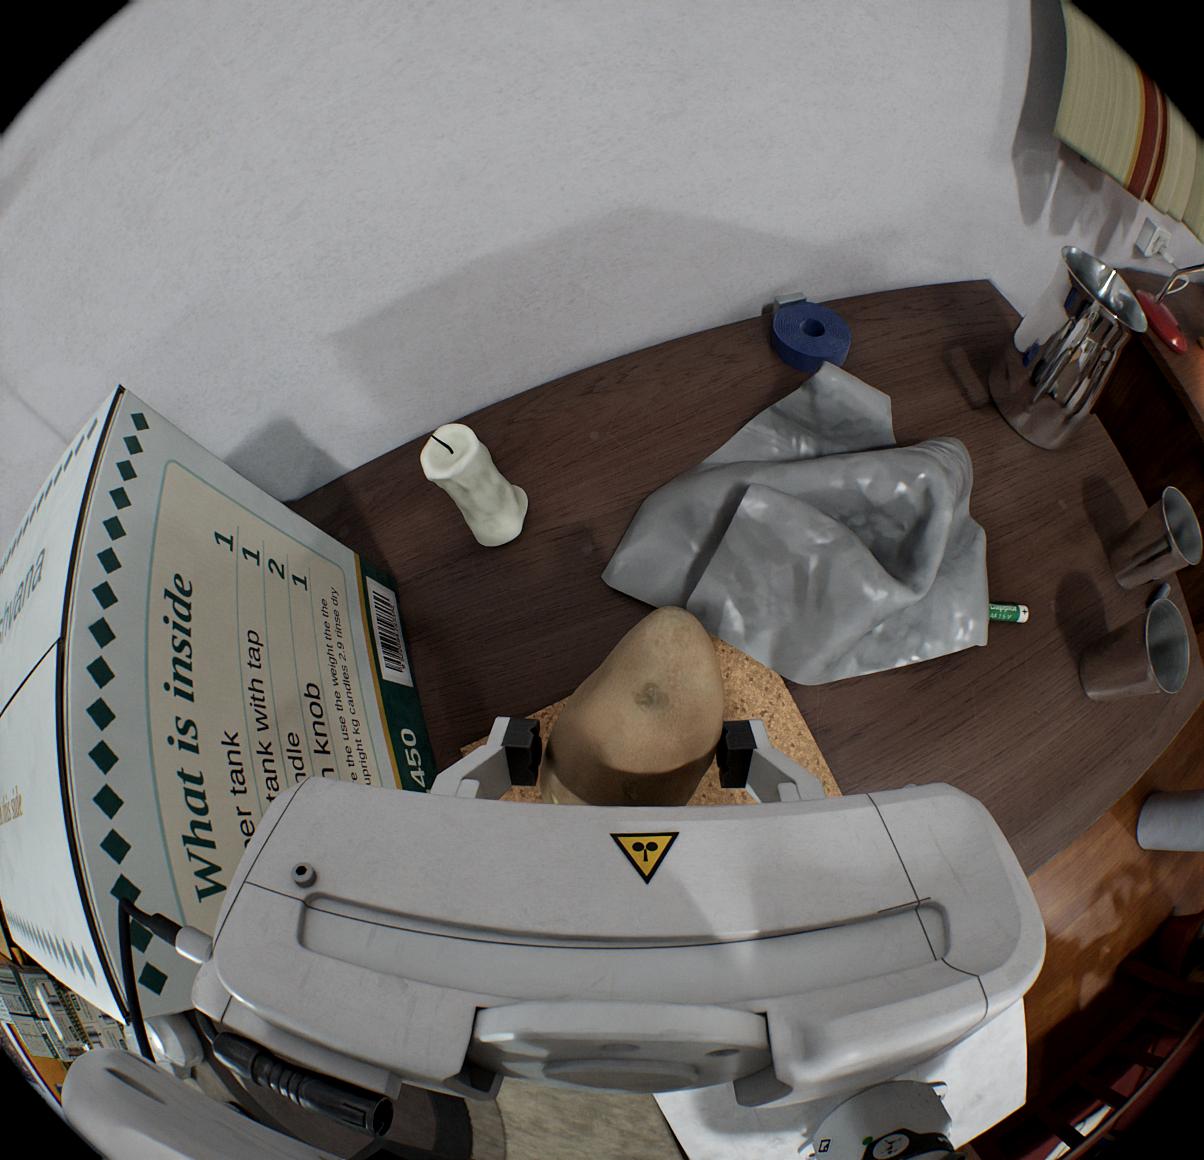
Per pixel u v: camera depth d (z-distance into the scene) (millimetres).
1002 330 411
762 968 76
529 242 343
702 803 336
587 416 461
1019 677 313
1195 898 433
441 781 135
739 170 310
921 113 236
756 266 418
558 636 399
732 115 258
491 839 107
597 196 316
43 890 77
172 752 148
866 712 336
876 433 366
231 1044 53
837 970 73
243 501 253
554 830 110
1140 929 528
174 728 154
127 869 100
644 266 395
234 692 201
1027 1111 288
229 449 414
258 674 225
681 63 211
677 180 314
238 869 89
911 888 84
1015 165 267
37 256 115
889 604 291
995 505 359
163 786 136
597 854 104
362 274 316
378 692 343
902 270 441
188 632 182
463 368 450
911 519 316
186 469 205
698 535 386
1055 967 619
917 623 333
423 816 113
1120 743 264
